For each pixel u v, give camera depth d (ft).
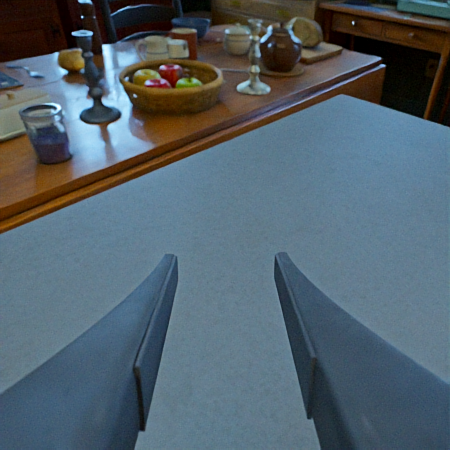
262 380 1.219
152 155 2.852
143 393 0.285
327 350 0.294
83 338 0.300
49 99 2.995
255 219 1.877
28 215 2.248
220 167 2.252
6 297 1.419
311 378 0.296
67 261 1.582
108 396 0.241
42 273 1.522
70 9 8.263
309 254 1.700
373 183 2.208
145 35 5.741
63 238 1.690
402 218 1.954
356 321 0.337
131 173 2.682
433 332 1.405
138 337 0.306
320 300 0.373
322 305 0.363
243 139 2.558
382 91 10.180
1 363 1.214
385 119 2.969
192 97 3.231
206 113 3.392
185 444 1.059
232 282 1.542
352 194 2.104
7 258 1.576
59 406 0.231
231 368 1.246
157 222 1.816
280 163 2.330
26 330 1.314
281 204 1.990
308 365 0.299
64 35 8.832
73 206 1.876
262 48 4.239
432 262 1.704
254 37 3.624
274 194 2.060
